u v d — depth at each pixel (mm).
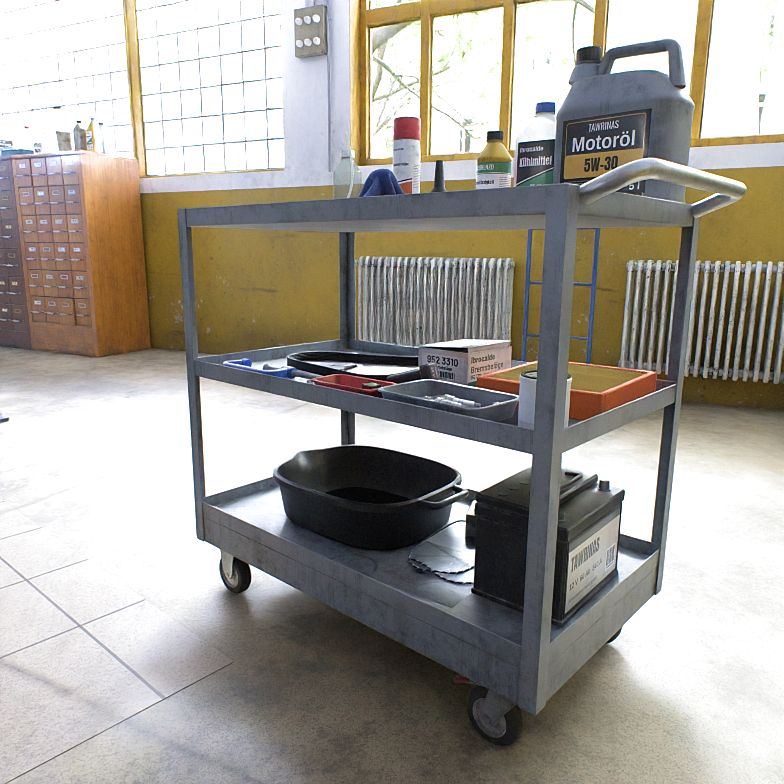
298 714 1161
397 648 1356
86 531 1903
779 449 2757
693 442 2849
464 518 1512
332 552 1336
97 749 1076
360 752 1074
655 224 1114
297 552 1303
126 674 1264
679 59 1067
